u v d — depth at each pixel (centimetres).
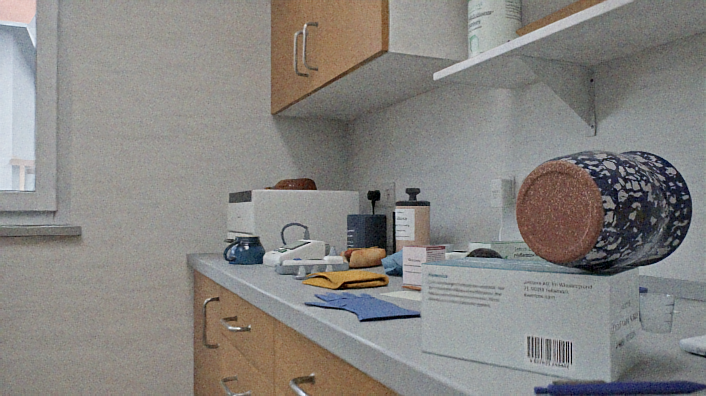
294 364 92.6
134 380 188.7
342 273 113.5
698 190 91.4
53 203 188.5
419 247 107.6
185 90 197.2
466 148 149.7
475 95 146.2
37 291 177.7
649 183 45.7
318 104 186.6
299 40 177.0
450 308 54.7
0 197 182.4
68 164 192.7
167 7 195.3
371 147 202.7
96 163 185.3
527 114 128.3
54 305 179.5
